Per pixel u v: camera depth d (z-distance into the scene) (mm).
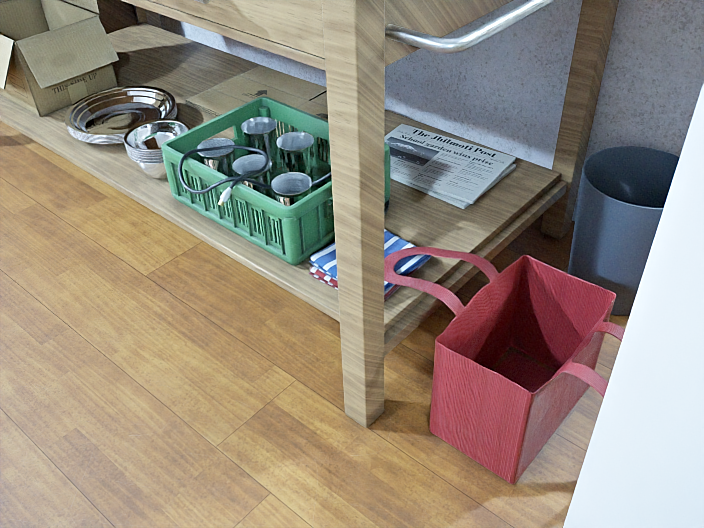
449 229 1303
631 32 1296
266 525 1024
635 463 460
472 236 1285
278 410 1191
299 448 1129
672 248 377
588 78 1306
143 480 1089
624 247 1237
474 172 1430
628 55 1322
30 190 1765
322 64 794
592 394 1201
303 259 1222
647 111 1353
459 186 1390
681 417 403
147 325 1365
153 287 1455
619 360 449
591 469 518
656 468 439
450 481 1074
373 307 1000
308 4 758
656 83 1313
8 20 1842
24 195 1747
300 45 799
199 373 1262
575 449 1114
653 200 1369
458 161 1466
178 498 1063
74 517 1042
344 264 954
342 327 1041
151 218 1654
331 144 842
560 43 1402
